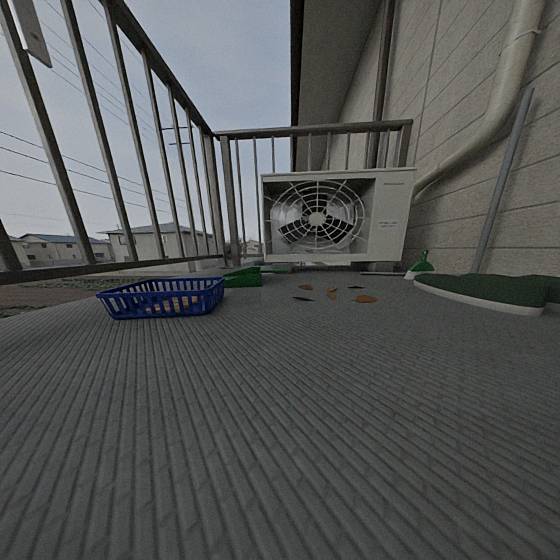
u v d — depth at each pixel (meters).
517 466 0.088
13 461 0.093
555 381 0.143
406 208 0.697
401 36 0.944
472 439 0.101
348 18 1.254
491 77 0.523
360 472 0.087
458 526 0.070
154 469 0.089
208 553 0.064
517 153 0.464
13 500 0.078
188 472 0.088
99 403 0.128
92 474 0.087
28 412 0.121
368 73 1.347
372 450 0.096
